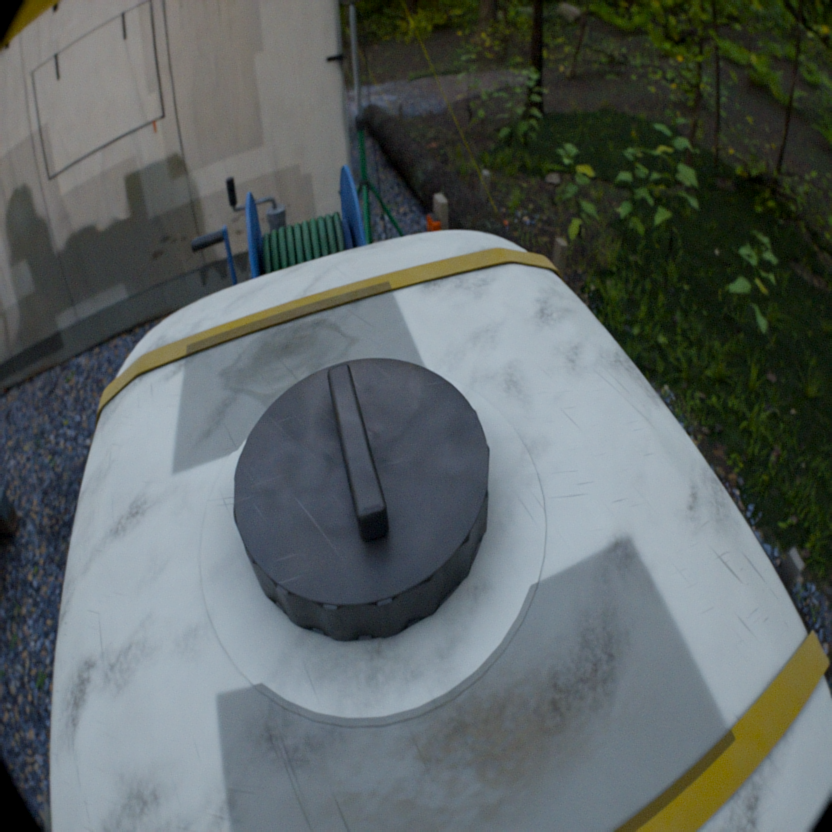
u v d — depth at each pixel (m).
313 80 2.340
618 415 0.471
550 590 0.350
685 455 0.444
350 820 0.246
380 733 0.286
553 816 0.240
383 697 0.301
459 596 0.349
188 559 0.378
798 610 0.956
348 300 0.627
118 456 0.466
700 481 0.418
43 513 1.689
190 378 0.548
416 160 3.409
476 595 0.349
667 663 0.297
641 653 0.306
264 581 0.330
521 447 0.445
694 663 0.292
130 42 1.788
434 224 2.043
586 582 0.351
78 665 0.301
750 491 1.608
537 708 0.290
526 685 0.302
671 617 0.321
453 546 0.324
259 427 0.408
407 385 0.434
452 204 2.846
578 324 0.587
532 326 0.577
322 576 0.312
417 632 0.331
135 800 0.232
